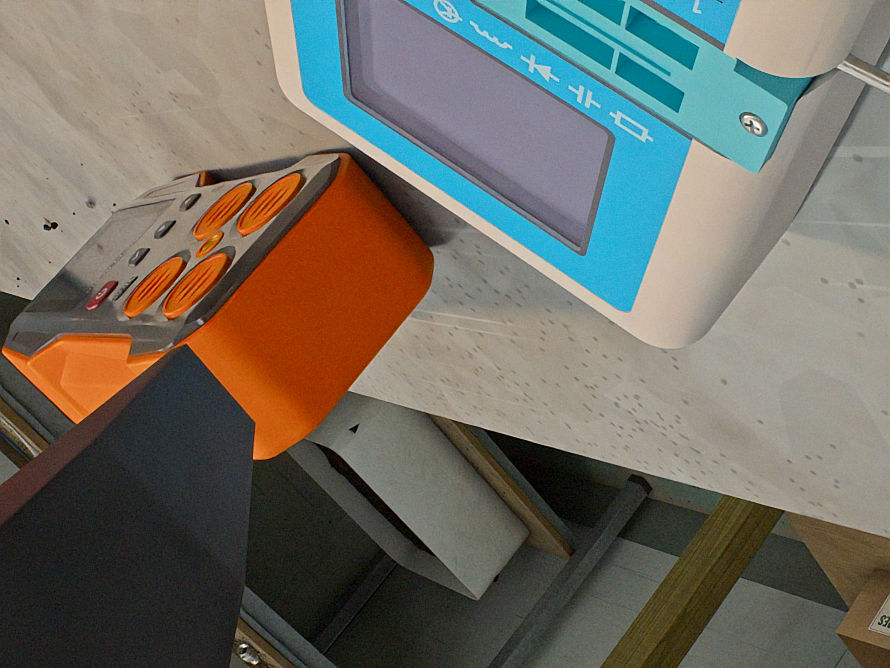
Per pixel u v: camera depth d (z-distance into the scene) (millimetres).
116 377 262
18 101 381
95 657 82
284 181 250
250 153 287
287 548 3187
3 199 512
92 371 274
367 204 242
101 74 311
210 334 224
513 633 2789
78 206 434
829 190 162
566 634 2824
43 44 323
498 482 2788
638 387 250
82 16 288
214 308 225
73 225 462
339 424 2665
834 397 203
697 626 1776
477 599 2868
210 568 95
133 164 353
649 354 235
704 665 2527
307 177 245
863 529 233
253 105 264
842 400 202
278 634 2422
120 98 316
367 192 244
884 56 137
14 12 318
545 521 2831
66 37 307
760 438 232
